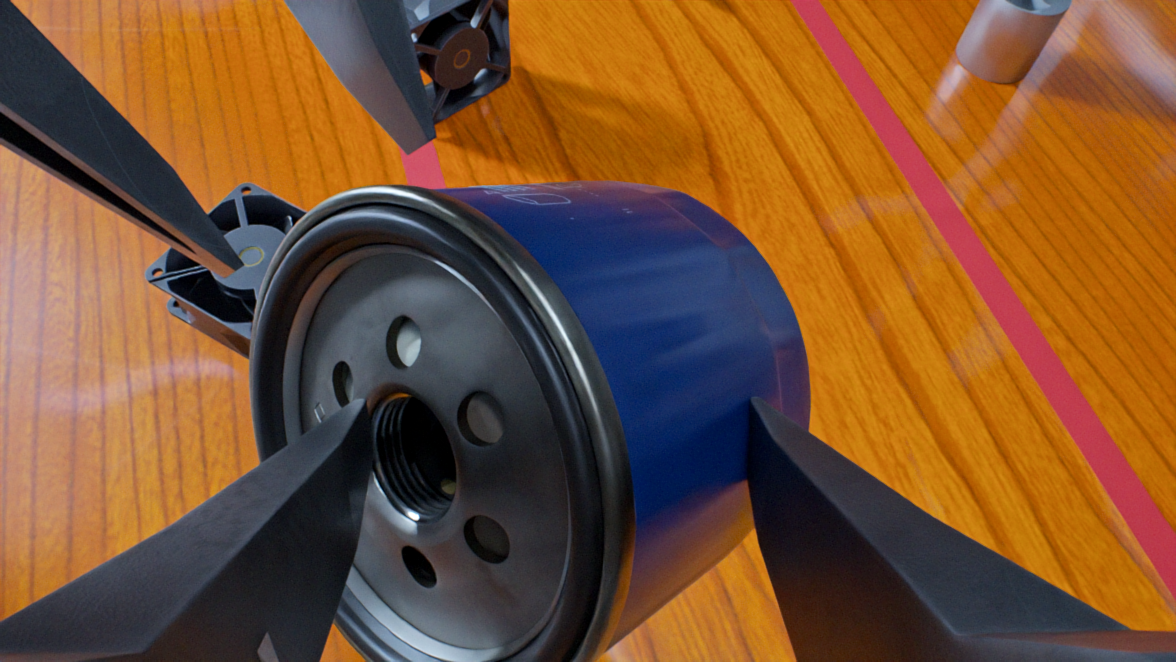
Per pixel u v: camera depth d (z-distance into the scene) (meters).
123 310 0.344
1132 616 0.306
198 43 0.429
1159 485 0.335
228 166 0.388
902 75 0.455
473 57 0.398
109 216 0.368
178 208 0.107
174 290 0.323
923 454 0.335
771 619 0.297
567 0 0.468
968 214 0.405
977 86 0.454
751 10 0.475
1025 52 0.439
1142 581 0.314
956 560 0.084
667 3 0.473
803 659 0.106
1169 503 0.331
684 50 0.453
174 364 0.333
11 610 0.280
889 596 0.084
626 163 0.406
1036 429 0.345
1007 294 0.380
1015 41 0.433
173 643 0.073
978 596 0.078
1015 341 0.367
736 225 0.391
